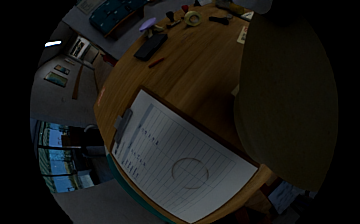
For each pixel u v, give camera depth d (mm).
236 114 72
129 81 220
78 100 989
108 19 381
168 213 130
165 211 133
